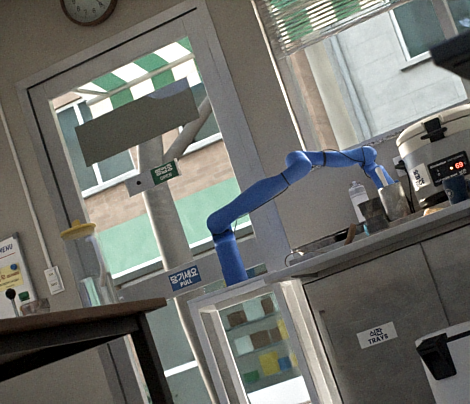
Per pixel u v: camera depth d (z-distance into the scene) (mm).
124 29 6026
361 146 5530
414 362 4912
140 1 5993
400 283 4937
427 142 4885
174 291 5920
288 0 5725
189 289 5889
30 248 6225
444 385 4324
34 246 6216
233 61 5798
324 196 5616
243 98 5776
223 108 5827
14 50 6272
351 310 5016
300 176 5223
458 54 1452
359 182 5551
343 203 5580
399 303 4938
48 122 6202
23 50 6251
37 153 6209
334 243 5030
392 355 4947
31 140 6228
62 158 6169
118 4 6040
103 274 3194
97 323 3103
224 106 5826
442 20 5463
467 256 4856
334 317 5044
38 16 6218
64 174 6163
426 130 4862
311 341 5387
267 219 5726
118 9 6040
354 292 5012
